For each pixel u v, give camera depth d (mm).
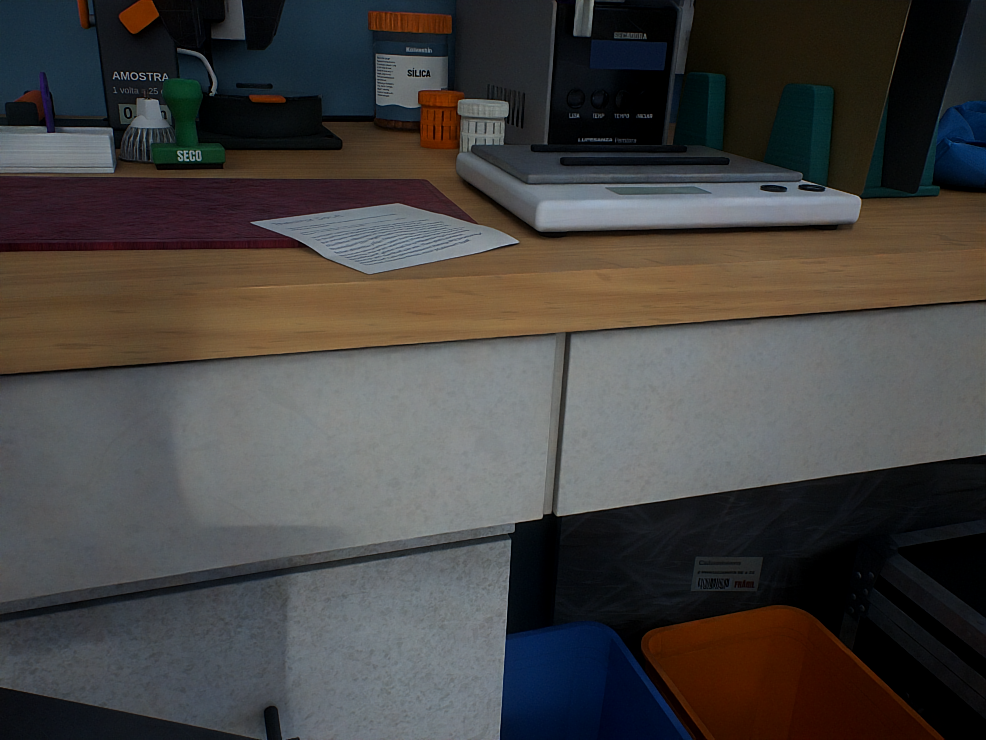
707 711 1022
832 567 1282
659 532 1239
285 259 418
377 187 583
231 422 400
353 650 554
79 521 393
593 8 698
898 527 1260
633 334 455
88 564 402
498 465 457
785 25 674
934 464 1227
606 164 560
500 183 534
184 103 619
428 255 433
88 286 363
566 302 427
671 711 809
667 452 492
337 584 532
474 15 865
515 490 467
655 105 746
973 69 851
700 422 492
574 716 952
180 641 511
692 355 473
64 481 384
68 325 355
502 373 437
